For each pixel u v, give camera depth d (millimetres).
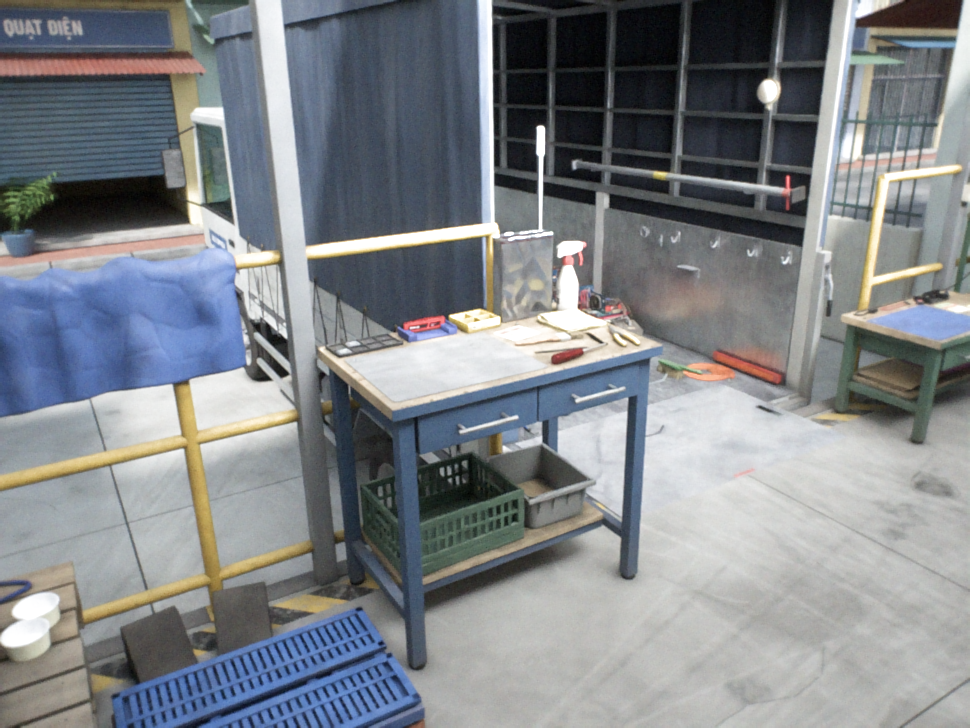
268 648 1887
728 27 3683
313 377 2107
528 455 2519
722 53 3749
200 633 2132
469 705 1872
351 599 2260
